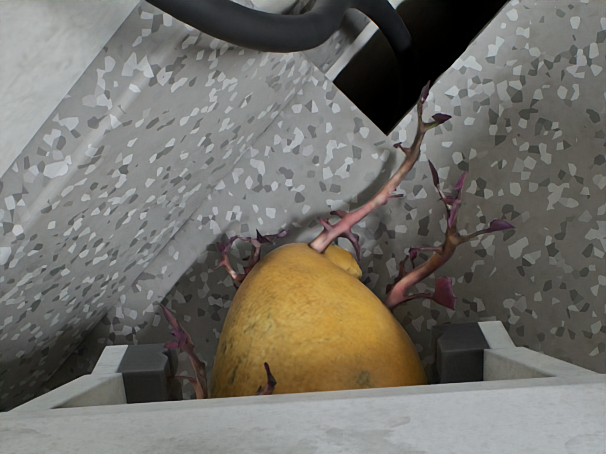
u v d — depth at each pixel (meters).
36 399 0.164
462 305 0.211
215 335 0.230
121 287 0.232
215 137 0.206
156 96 0.175
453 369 0.175
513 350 0.171
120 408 0.141
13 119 0.167
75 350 0.242
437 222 0.212
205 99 0.190
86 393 0.167
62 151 0.173
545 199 0.204
